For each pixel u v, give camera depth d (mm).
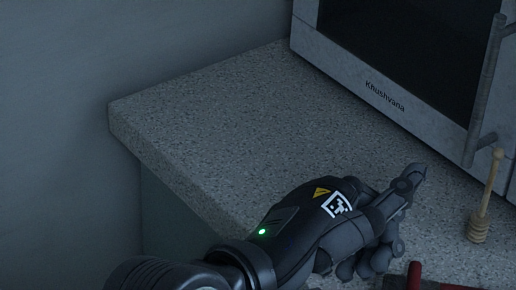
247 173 1014
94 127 1134
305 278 732
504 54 914
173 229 1170
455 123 1002
